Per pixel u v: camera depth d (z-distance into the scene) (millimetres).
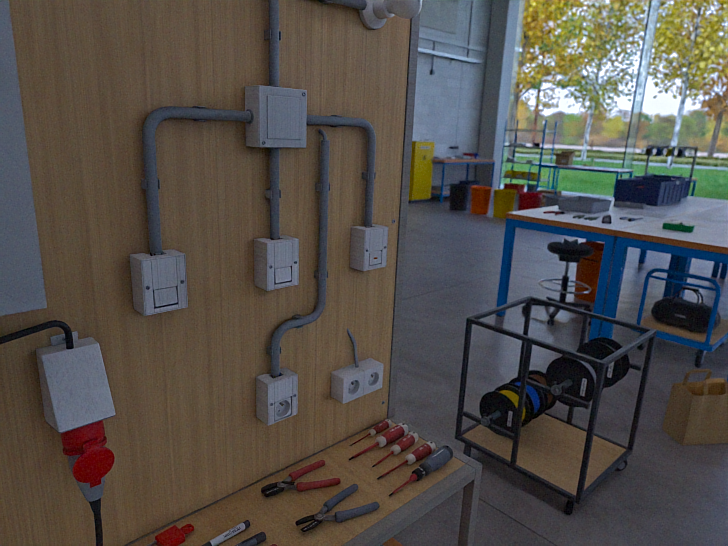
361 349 1389
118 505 1008
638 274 5876
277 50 995
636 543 1942
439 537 1932
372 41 1184
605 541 1946
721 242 3230
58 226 831
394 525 1121
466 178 12823
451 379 3178
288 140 1030
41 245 820
